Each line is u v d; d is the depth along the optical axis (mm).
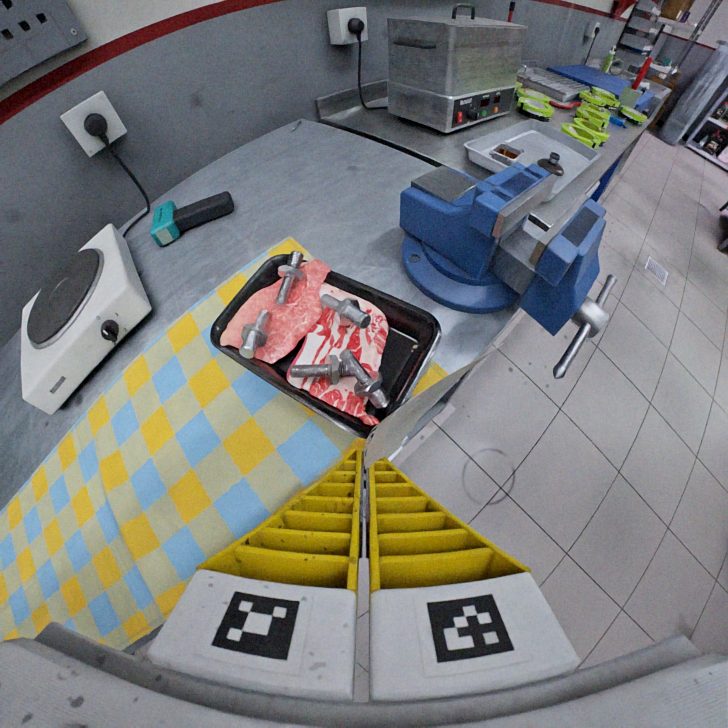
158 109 382
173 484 273
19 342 400
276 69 467
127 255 388
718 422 957
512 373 1222
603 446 1035
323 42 467
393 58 454
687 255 1462
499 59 426
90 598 210
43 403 285
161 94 364
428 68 426
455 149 523
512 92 540
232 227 429
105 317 310
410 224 333
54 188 336
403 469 1105
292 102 563
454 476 1075
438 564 57
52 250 402
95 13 205
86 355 311
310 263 331
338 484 94
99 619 200
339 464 108
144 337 357
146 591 217
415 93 501
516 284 290
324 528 76
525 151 523
